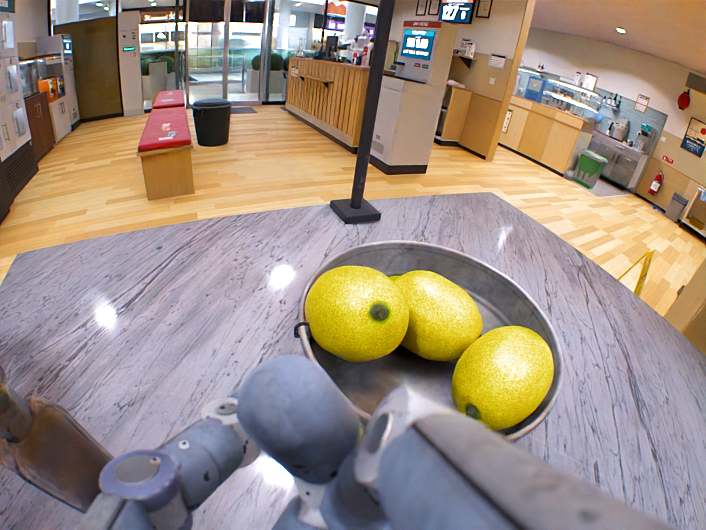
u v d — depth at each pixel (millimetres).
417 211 532
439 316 241
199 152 2980
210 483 62
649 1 2093
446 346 242
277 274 351
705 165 3614
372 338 201
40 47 2626
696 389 262
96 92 3922
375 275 219
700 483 163
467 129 4339
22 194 1940
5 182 1582
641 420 232
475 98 4060
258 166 2788
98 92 3942
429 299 247
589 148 5246
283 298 321
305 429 52
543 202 3193
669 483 172
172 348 249
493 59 3617
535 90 4510
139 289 297
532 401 192
